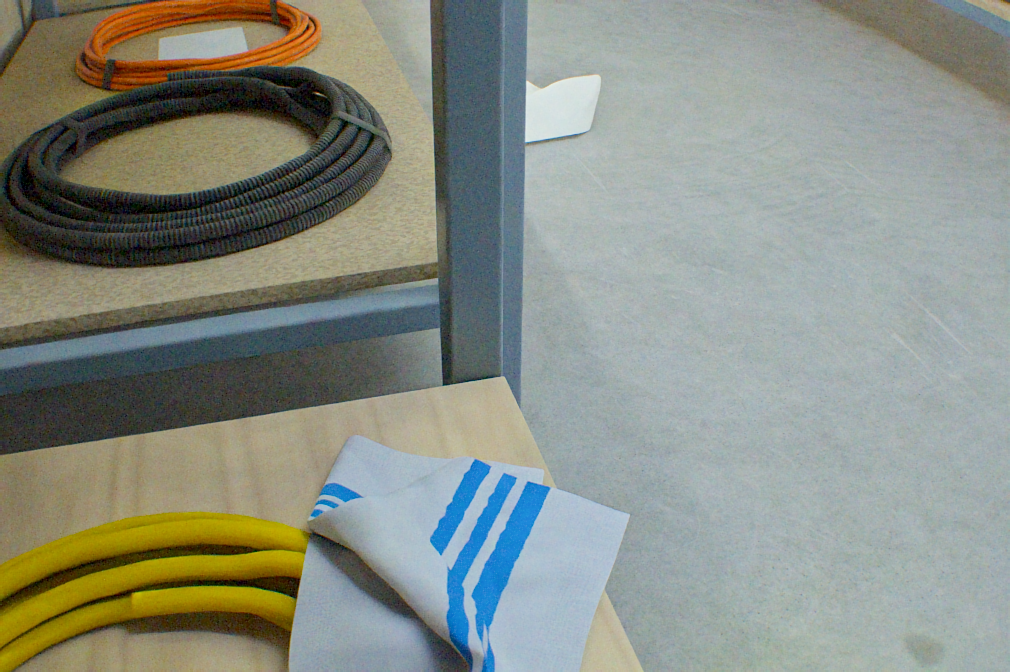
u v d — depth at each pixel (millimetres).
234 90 1157
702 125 1648
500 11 563
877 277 1226
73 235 839
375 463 622
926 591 781
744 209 1380
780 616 764
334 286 844
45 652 488
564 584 544
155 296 809
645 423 976
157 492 602
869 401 1006
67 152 1042
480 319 684
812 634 747
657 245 1285
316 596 478
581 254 1261
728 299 1174
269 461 631
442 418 673
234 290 818
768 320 1136
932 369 1055
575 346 1087
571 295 1177
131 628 508
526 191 1415
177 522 526
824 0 2454
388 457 631
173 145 1086
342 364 1053
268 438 651
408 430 662
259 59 1284
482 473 613
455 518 573
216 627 513
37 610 481
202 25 1511
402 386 1022
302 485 613
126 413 973
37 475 609
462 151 608
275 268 849
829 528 849
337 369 1045
